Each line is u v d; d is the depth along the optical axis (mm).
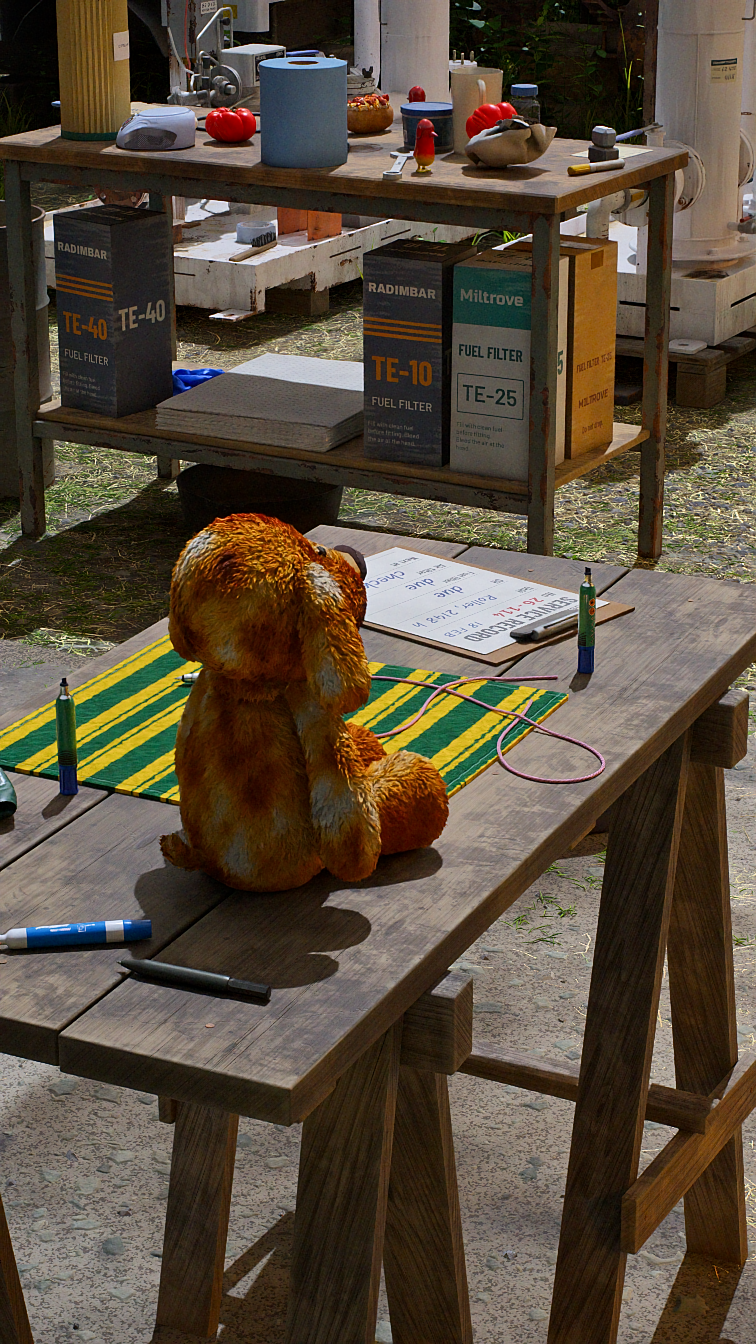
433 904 2140
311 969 2032
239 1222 3202
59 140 5485
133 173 5360
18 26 10412
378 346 5245
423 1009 2071
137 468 6279
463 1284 2310
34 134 5559
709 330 6835
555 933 3942
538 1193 3263
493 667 2654
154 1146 3369
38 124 11109
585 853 4211
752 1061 2970
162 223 5601
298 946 2069
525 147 5093
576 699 2570
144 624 5238
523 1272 3101
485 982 3793
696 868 2830
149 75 11615
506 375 5121
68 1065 1940
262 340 7499
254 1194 3262
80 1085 3516
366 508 5971
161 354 5686
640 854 2685
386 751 2435
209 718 2133
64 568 5554
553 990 3770
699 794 2776
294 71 5099
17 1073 3547
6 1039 1966
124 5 5434
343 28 10720
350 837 2085
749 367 7195
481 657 2670
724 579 5490
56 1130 3407
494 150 5073
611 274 5314
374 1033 1984
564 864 4172
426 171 5123
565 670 2646
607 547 5699
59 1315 3020
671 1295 3055
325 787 2086
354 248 7874
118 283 5543
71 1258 3130
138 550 5685
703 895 2845
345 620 2051
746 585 2894
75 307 5618
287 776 2112
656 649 2703
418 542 3040
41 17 10491
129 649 2705
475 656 2672
